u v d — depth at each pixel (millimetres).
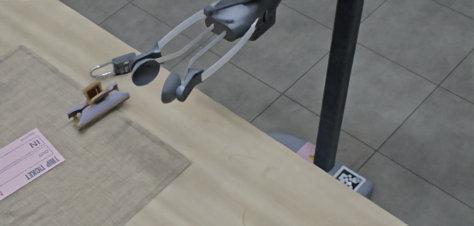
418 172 1892
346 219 949
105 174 1021
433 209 1818
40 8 1264
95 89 1070
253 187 991
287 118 2040
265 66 2176
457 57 2146
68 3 2427
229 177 1005
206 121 1073
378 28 2248
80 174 1024
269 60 2191
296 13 2318
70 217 979
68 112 1071
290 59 2188
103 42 1197
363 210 956
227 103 2092
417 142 1955
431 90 2071
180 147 1044
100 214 979
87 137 1067
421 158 1920
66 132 1076
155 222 966
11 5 1274
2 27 1239
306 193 979
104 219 973
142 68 933
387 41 2209
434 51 2168
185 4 2383
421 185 1866
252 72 2164
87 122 1061
